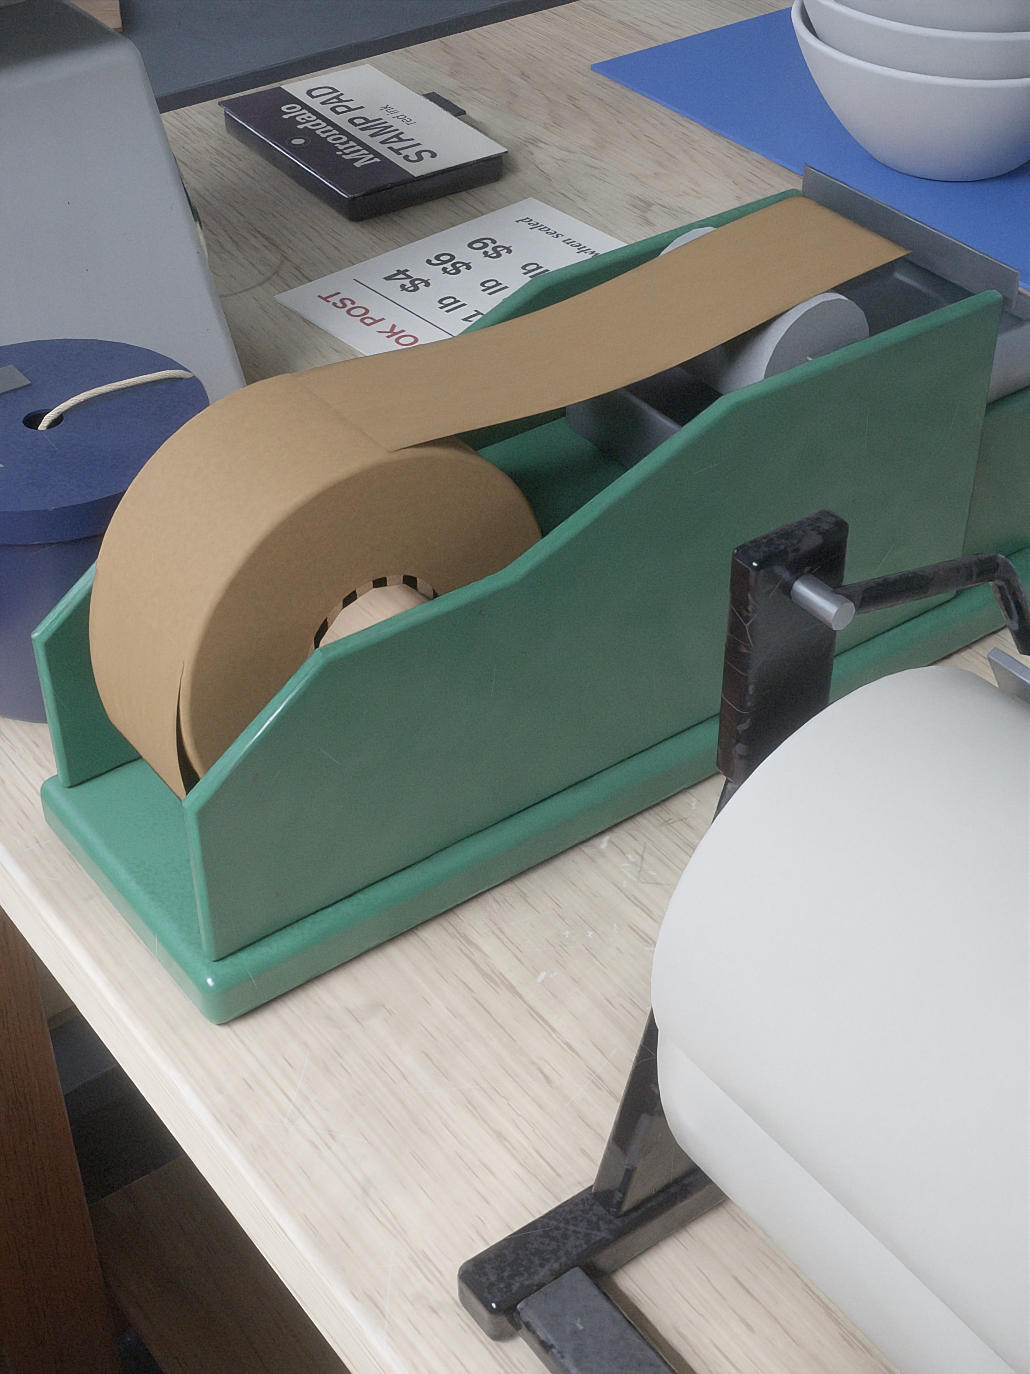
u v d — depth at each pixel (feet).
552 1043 1.688
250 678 1.622
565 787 1.841
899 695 1.263
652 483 1.697
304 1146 1.605
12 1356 4.023
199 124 3.160
